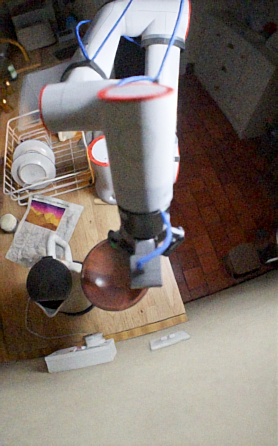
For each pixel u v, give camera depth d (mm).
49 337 608
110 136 205
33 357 586
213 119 2138
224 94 1985
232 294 953
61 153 854
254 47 1314
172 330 568
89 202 774
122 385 249
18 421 168
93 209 765
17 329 616
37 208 763
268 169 1683
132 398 201
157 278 269
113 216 756
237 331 342
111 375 302
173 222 1723
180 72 2396
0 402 226
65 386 282
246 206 1779
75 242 723
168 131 205
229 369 204
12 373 410
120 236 344
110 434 134
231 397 146
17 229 722
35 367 453
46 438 134
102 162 568
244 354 230
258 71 1414
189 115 2149
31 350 596
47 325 625
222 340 324
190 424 126
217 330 403
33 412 192
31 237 726
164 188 252
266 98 1538
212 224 1719
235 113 1947
